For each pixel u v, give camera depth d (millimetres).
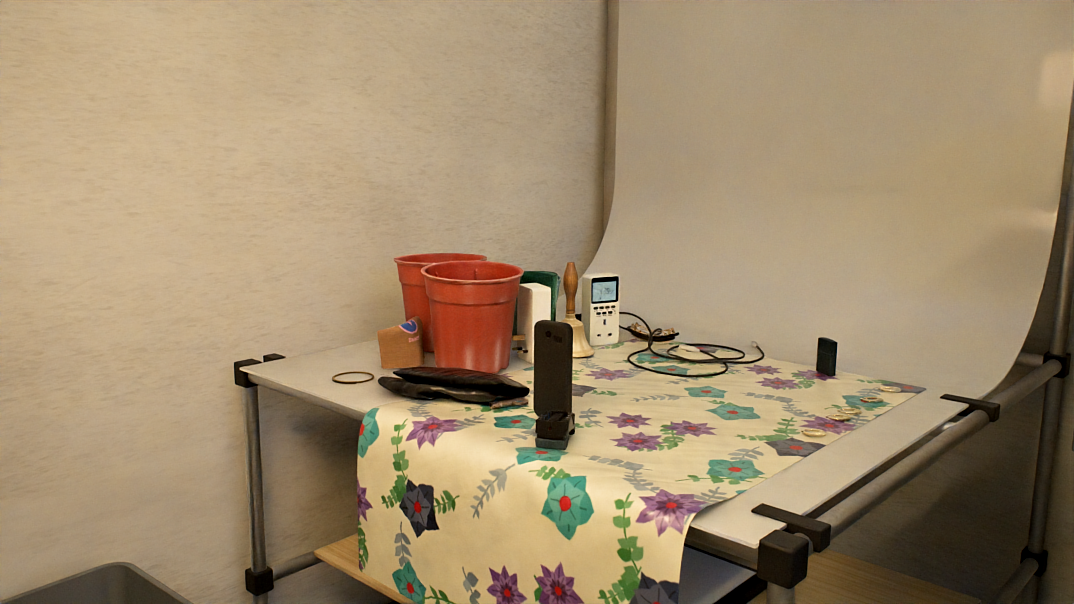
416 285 1522
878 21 1662
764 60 1824
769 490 961
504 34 1940
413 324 1452
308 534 1728
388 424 1186
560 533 977
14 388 1308
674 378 1395
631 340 1652
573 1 2089
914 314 1587
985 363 1439
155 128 1409
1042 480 1602
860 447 1095
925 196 1645
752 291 1801
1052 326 1566
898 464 1056
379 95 1717
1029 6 1495
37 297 1315
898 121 1661
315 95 1613
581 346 1526
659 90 2004
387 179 1757
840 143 1740
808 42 1757
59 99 1302
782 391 1327
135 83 1378
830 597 1459
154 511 1491
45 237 1312
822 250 1761
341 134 1665
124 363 1421
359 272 1736
